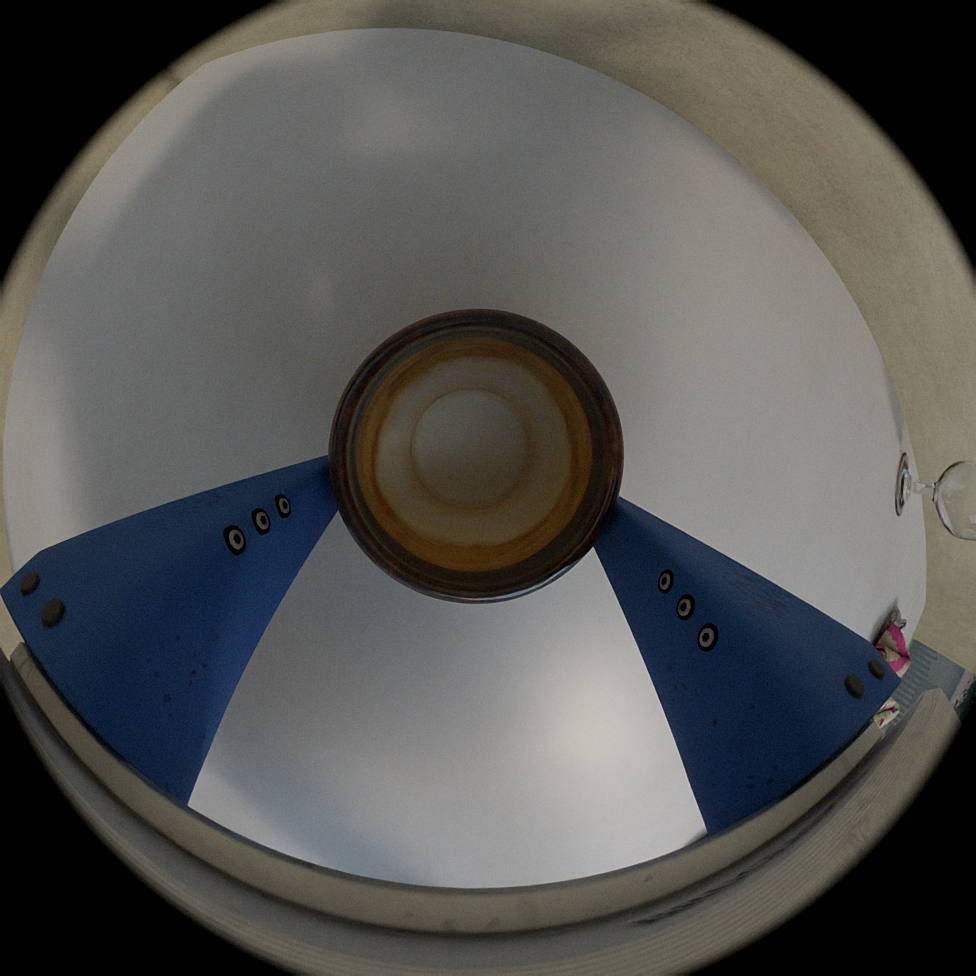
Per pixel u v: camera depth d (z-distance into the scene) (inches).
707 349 5.43
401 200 4.51
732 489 5.90
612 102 4.28
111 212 2.81
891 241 3.49
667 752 7.07
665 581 2.30
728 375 5.55
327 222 4.43
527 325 2.95
